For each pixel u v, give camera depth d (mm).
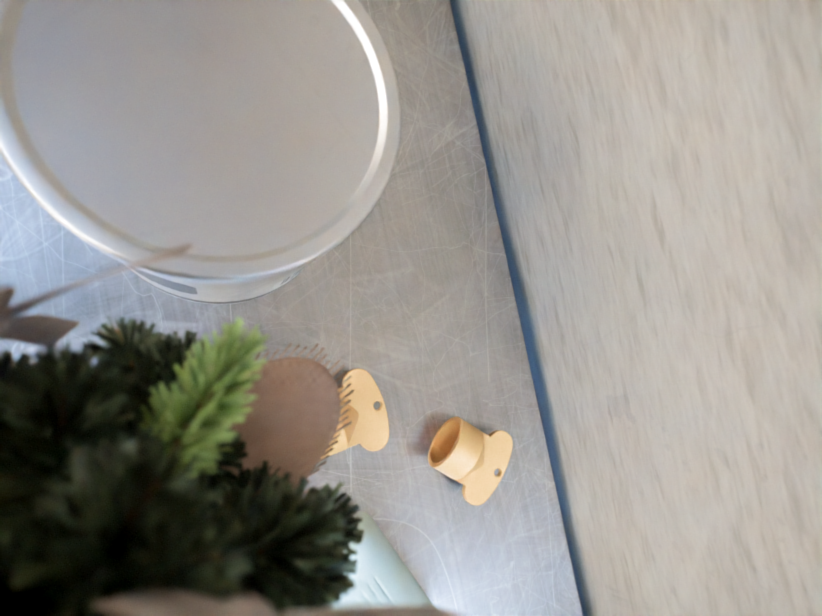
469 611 283
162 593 60
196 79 148
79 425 86
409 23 299
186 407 93
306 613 56
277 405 134
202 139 147
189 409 94
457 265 298
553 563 304
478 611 285
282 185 154
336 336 269
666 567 254
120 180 139
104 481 64
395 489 274
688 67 192
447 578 280
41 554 65
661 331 229
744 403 198
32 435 83
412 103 296
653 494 253
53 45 136
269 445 134
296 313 263
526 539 299
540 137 279
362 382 256
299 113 157
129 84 141
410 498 276
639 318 239
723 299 197
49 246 227
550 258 292
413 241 289
